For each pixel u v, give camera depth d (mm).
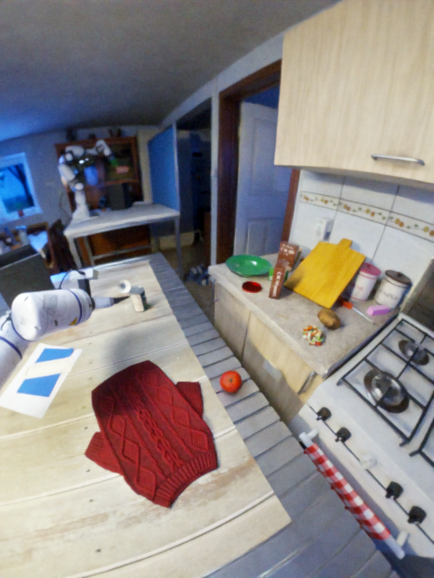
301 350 533
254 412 499
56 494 299
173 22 566
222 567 228
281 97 556
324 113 461
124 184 2145
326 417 423
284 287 798
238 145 1541
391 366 482
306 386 601
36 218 2514
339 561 208
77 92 1136
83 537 243
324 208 886
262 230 2026
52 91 1011
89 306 463
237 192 1704
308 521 277
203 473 367
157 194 2498
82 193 1784
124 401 506
